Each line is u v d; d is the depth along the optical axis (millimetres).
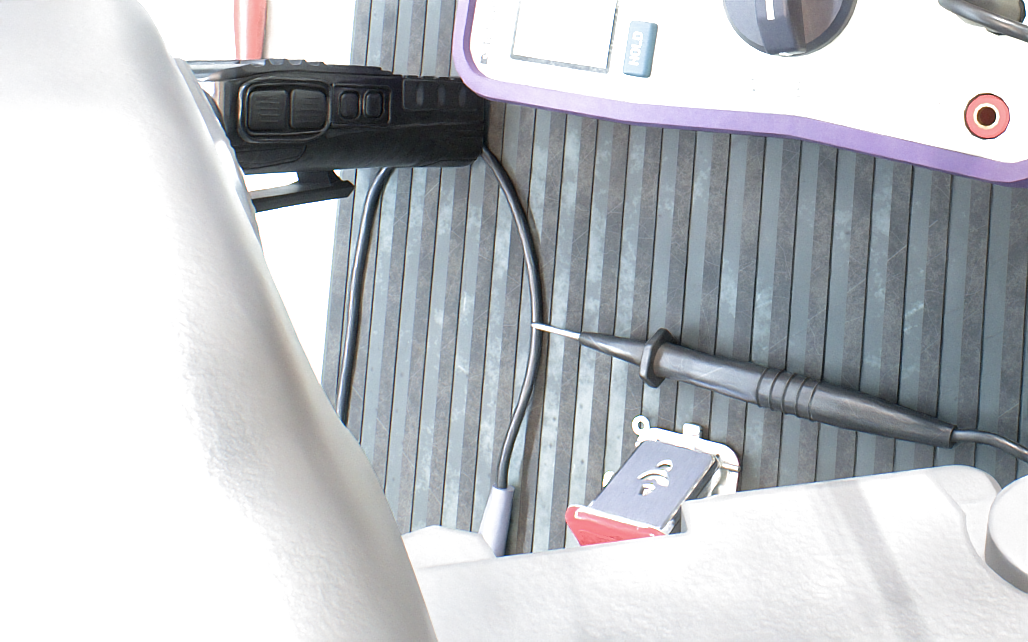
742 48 408
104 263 87
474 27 446
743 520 105
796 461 434
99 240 88
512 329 478
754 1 393
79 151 94
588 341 453
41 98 99
